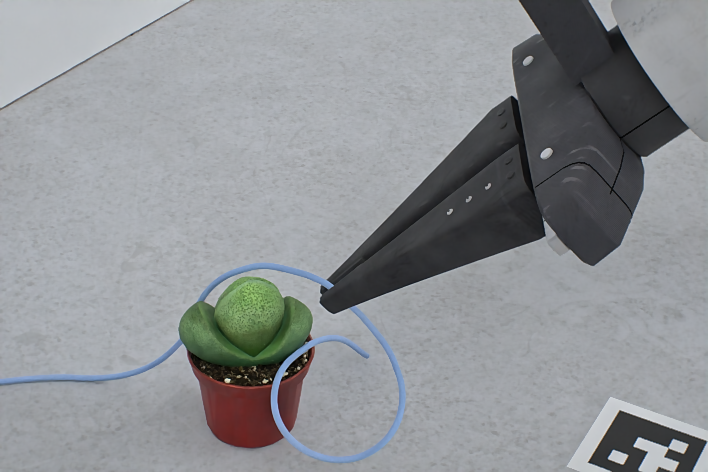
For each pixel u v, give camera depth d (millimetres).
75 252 833
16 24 981
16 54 990
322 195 903
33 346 750
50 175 912
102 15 1071
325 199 898
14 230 852
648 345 772
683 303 810
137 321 774
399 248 622
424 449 689
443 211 612
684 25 544
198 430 695
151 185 906
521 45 653
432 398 725
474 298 806
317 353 755
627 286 823
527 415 715
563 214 538
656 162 959
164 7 1146
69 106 1000
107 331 765
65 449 679
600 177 548
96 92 1021
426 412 715
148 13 1127
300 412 711
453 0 1202
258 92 1031
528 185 575
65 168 921
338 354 755
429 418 710
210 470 670
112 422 698
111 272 816
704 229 884
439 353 759
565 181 540
